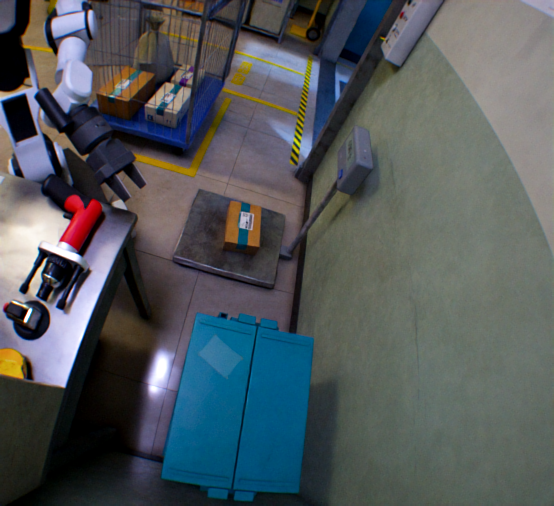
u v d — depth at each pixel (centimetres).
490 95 51.0
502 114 47.1
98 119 51.7
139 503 46.4
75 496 38.3
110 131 54.6
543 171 36.5
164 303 130.7
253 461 53.9
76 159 133.9
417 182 73.3
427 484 38.6
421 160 73.6
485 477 29.7
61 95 46.5
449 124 64.2
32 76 65.3
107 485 50.4
